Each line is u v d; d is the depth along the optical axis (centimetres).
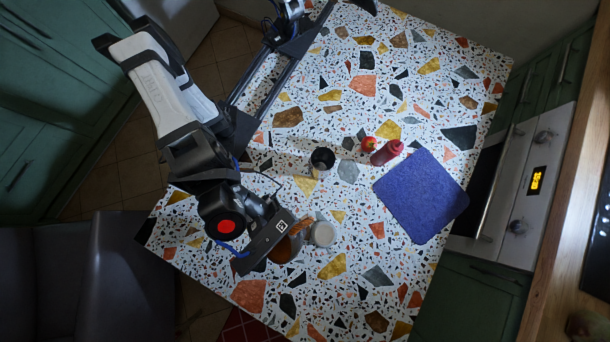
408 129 79.5
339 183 75.3
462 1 94.3
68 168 131.1
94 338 65.7
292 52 82.8
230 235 29.4
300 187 75.1
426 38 88.0
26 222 123.0
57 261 91.1
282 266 69.6
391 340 64.8
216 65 168.2
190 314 130.5
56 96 110.8
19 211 118.2
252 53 170.3
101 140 148.0
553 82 81.5
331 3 88.5
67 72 109.9
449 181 74.7
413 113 80.8
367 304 67.0
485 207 72.5
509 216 68.6
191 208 73.8
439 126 79.6
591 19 77.7
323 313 66.5
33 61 97.3
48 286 89.2
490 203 72.4
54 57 102.7
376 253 70.2
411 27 89.3
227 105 78.1
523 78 99.3
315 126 80.0
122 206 145.0
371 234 71.5
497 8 90.5
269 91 79.9
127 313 77.4
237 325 128.6
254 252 30.8
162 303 95.7
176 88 33.1
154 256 95.0
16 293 83.3
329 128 79.8
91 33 112.1
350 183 75.3
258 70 85.3
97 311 67.6
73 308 86.7
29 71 97.6
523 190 68.1
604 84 61.4
